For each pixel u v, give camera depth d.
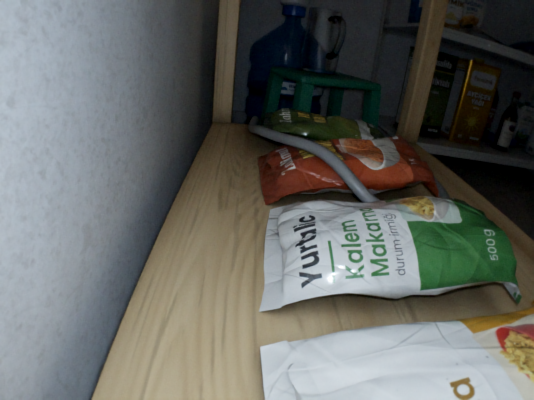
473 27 0.851
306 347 0.168
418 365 0.137
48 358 0.144
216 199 0.353
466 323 0.160
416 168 0.369
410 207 0.262
